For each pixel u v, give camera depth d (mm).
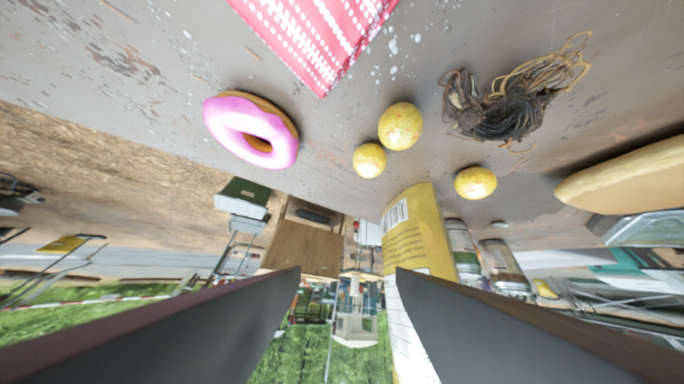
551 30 147
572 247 469
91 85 217
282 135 197
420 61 158
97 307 10751
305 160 276
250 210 2007
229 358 51
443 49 152
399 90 178
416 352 224
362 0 122
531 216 365
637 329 3512
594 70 167
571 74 127
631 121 203
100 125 262
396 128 165
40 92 235
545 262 1389
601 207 254
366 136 227
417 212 272
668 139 204
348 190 338
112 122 255
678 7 146
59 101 240
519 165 253
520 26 144
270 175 318
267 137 197
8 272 7097
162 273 9633
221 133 199
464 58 156
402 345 255
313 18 134
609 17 145
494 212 364
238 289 51
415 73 166
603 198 237
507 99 164
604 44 155
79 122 262
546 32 147
